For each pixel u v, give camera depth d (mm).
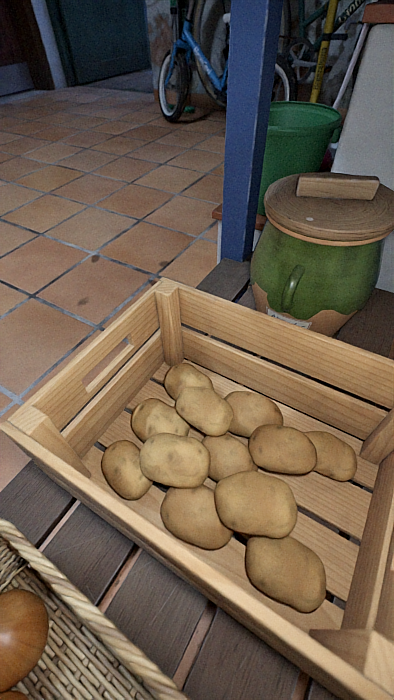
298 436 373
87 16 2765
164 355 524
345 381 383
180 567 255
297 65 1637
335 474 386
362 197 411
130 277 980
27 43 2643
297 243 411
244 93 526
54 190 1423
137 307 407
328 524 387
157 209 1276
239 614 254
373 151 574
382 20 464
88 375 736
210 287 696
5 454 616
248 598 211
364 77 518
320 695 295
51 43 2692
